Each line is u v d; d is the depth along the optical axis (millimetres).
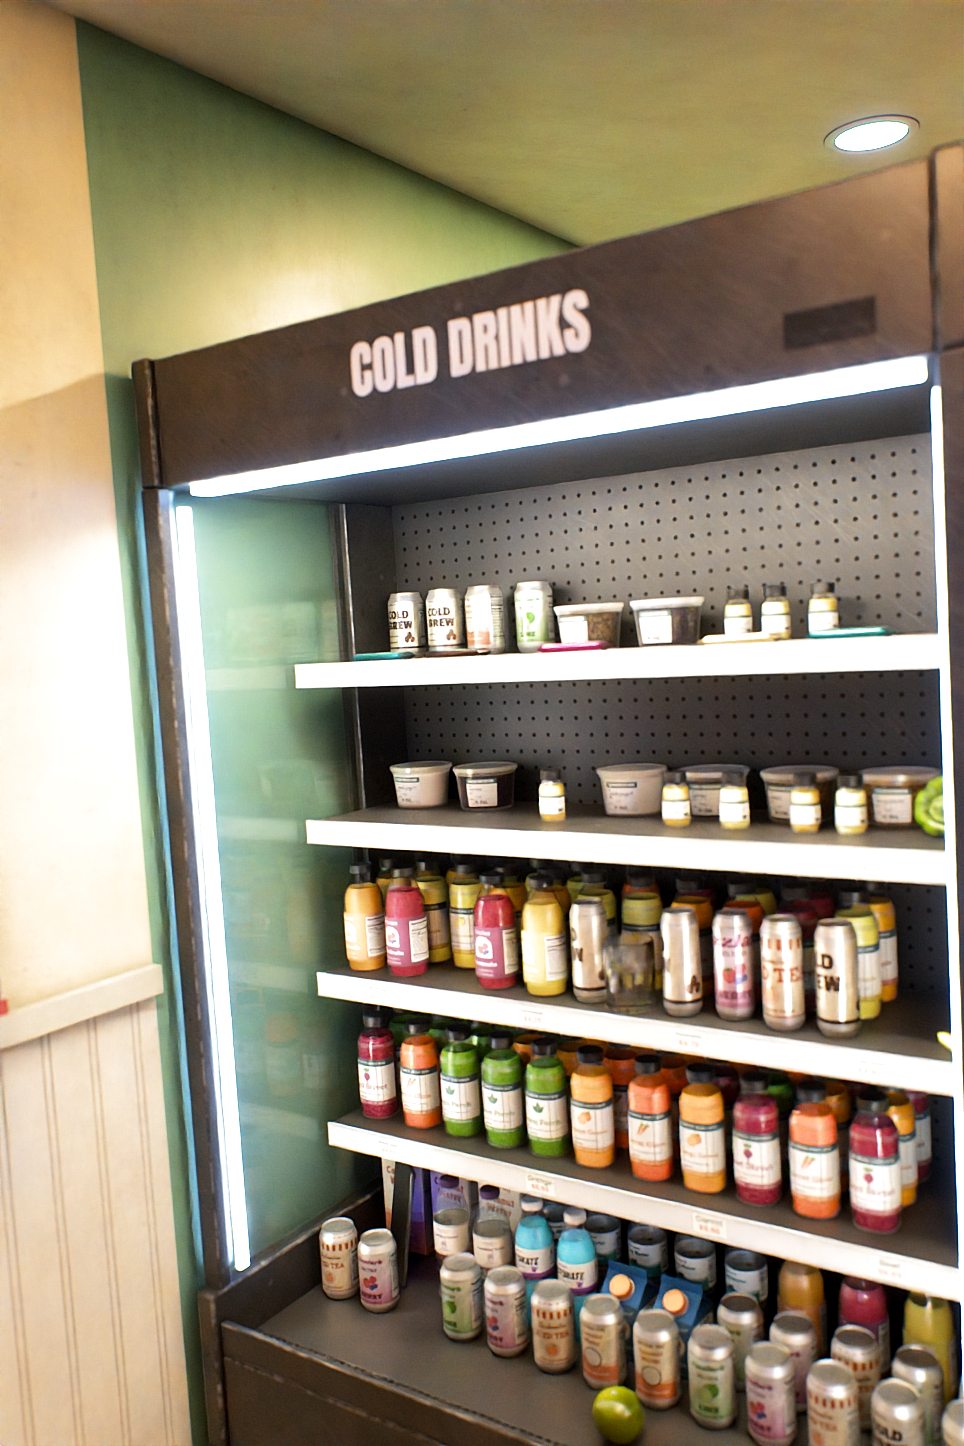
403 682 1989
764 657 1639
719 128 2400
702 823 1881
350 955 2165
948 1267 1580
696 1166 1830
